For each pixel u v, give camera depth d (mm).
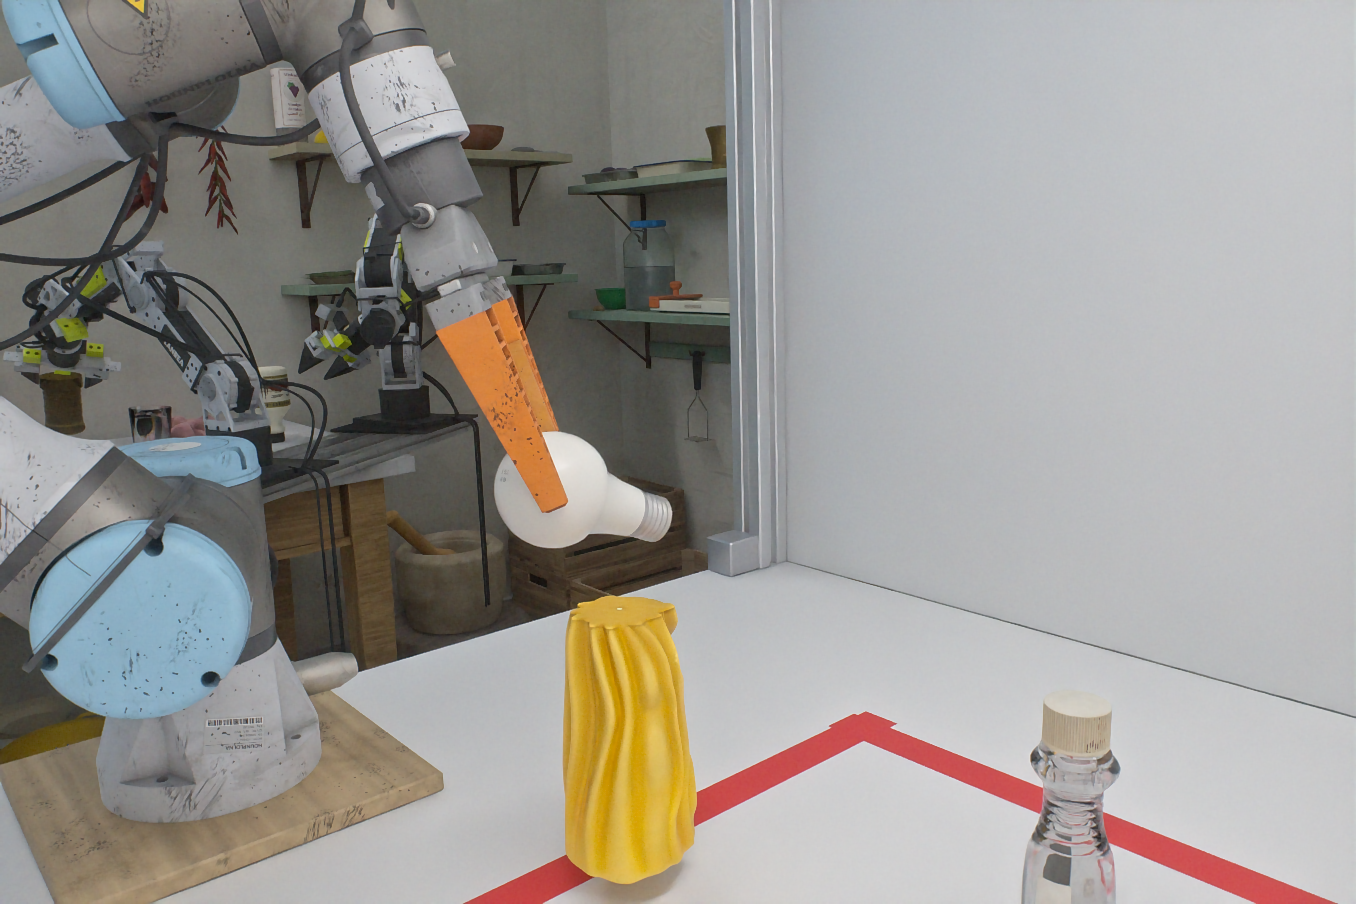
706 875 546
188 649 468
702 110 2878
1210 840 562
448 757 684
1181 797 607
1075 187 796
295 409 2671
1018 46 815
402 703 770
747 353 1050
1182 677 773
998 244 853
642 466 3319
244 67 466
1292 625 721
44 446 470
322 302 2682
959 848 563
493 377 465
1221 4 699
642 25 3018
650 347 3172
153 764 595
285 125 2487
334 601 2803
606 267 3252
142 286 1764
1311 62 663
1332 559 696
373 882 548
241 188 2518
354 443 2055
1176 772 635
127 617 458
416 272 455
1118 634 822
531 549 3006
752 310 1023
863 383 982
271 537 1952
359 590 2069
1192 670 780
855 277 971
